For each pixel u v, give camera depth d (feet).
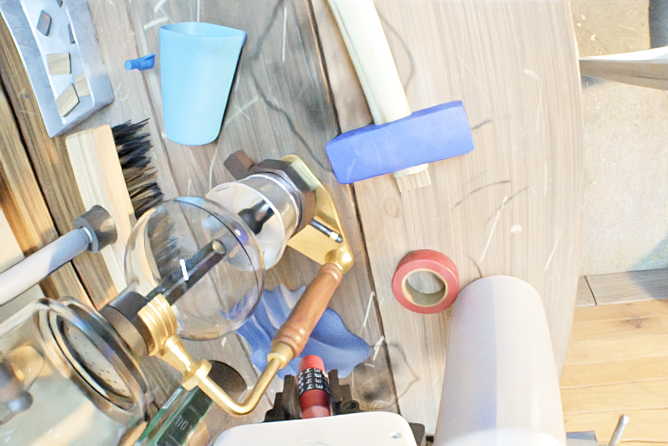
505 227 0.951
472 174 0.920
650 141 2.942
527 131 0.825
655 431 1.889
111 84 1.145
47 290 1.248
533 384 0.638
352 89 0.916
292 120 1.007
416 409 1.382
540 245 0.939
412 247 1.067
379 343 1.274
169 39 0.781
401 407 1.402
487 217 0.956
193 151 1.158
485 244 0.991
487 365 0.714
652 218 3.249
